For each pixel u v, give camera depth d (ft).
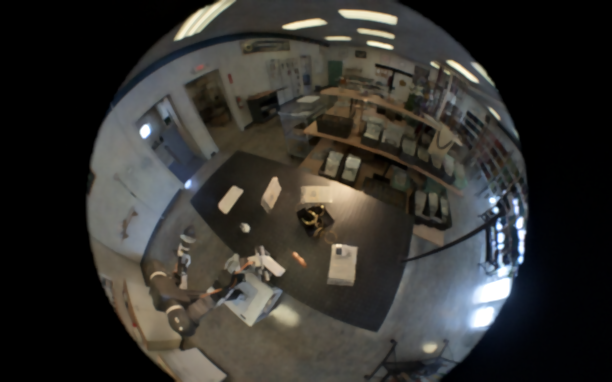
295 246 2.271
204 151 8.021
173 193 6.636
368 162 4.627
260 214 2.666
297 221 2.525
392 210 2.466
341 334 2.969
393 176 3.978
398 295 3.413
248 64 6.591
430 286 3.213
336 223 2.441
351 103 3.695
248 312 2.443
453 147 8.455
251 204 2.817
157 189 5.210
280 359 2.426
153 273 0.803
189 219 5.884
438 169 2.445
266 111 11.253
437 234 2.913
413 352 1.620
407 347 1.931
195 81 9.734
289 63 9.620
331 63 15.370
